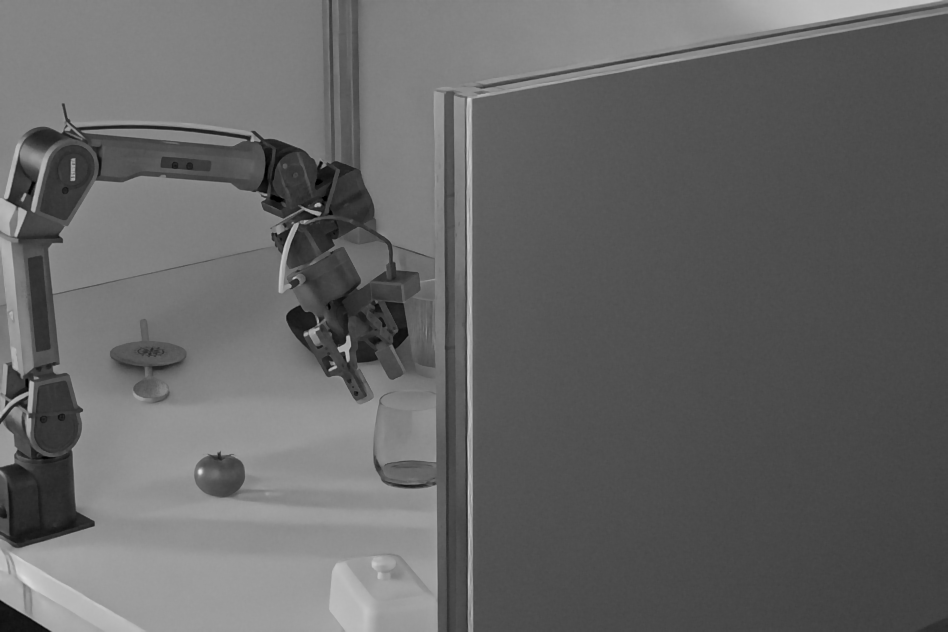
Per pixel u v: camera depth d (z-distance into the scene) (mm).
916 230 2216
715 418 2092
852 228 2154
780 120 2057
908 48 2147
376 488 2746
